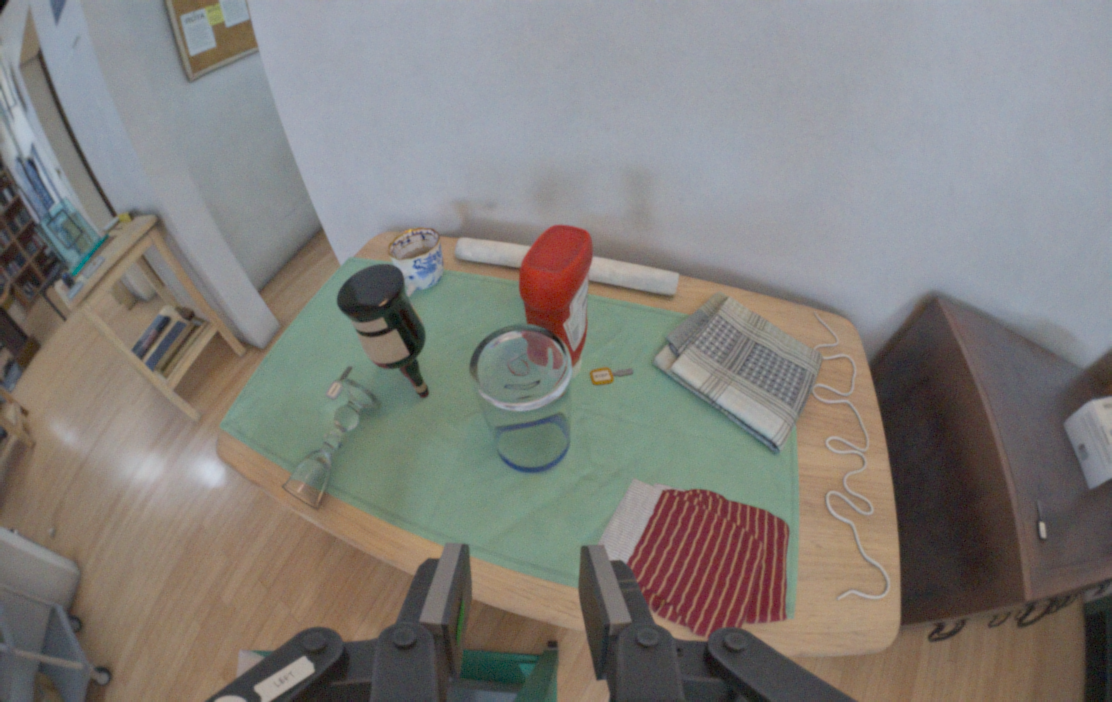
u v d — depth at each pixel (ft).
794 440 1.230
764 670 0.170
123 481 2.833
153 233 2.515
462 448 1.197
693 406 1.320
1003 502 0.723
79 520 2.173
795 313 1.649
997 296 1.229
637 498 1.098
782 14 0.824
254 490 3.221
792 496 1.098
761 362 1.372
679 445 1.224
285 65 1.250
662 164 1.439
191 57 2.378
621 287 1.706
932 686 1.871
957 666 1.912
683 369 1.302
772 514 1.058
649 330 1.541
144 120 1.731
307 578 2.746
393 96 1.394
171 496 2.927
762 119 1.159
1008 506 0.694
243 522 2.964
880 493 1.080
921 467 1.244
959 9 0.490
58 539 1.784
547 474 1.154
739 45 0.968
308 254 5.971
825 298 1.698
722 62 1.038
